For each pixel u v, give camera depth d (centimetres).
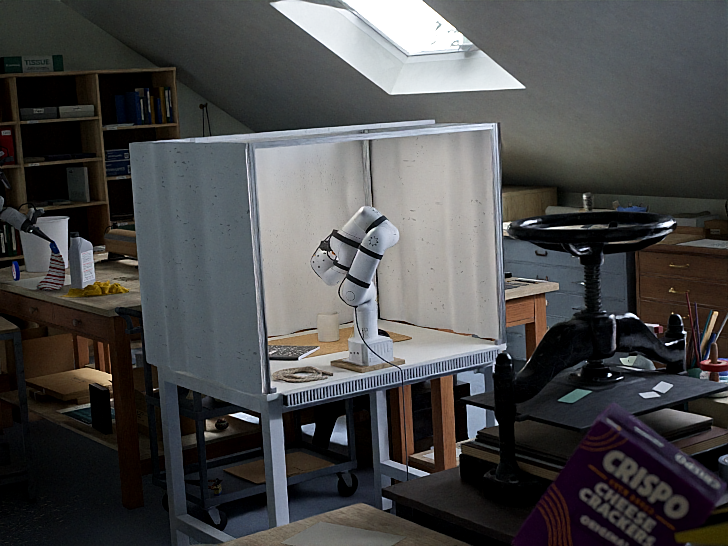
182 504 464.7
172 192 425.3
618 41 587.7
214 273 408.4
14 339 549.9
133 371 598.0
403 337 471.9
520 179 824.1
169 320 435.8
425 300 489.9
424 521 299.2
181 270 427.3
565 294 691.8
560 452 285.6
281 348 459.0
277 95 872.2
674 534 144.1
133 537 510.1
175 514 463.3
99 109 864.6
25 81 867.1
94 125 872.4
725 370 323.1
